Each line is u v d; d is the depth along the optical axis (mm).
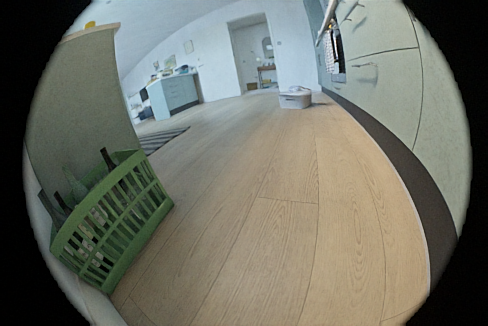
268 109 1348
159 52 3031
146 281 197
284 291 180
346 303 117
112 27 195
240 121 1116
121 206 245
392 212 228
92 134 327
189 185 507
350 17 286
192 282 212
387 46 167
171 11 1408
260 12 1806
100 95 321
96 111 324
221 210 384
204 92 3175
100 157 378
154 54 3109
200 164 629
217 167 581
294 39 2029
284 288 185
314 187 392
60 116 149
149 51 3008
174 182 541
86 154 308
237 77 2915
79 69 161
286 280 199
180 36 2583
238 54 4134
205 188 478
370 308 79
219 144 784
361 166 415
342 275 170
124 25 992
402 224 185
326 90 1890
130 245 247
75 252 84
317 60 1928
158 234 326
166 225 354
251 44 3765
